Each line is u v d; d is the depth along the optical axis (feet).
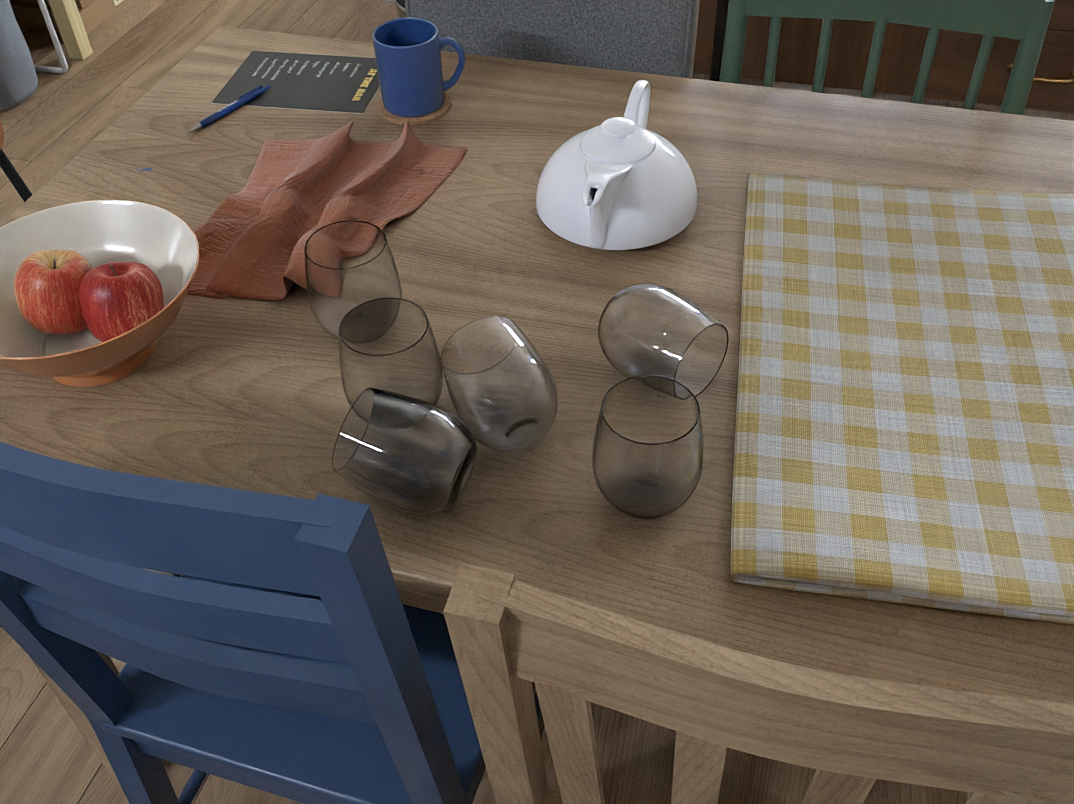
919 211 3.755
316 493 2.982
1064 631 2.583
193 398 3.274
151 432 3.176
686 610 2.664
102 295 3.196
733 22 4.637
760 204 3.799
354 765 3.432
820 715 1.908
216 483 3.022
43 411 3.256
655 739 3.460
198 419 3.208
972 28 4.419
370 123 4.415
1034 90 7.650
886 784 3.326
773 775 3.359
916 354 3.253
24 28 10.823
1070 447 2.955
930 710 1.849
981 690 2.479
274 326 3.506
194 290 3.650
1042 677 2.497
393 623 2.363
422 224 3.888
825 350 3.266
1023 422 3.031
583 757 2.440
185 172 4.196
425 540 2.850
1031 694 2.467
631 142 3.625
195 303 3.606
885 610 2.643
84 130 9.323
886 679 2.508
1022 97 4.490
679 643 1.961
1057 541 2.715
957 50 7.615
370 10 10.839
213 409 3.237
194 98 4.618
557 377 3.284
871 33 7.710
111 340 3.001
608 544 2.819
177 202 4.047
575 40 4.902
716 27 6.587
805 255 3.596
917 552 2.690
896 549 2.697
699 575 2.738
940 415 3.066
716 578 2.729
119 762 3.746
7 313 3.379
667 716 2.082
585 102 4.476
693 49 4.839
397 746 2.820
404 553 2.821
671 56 4.803
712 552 2.788
